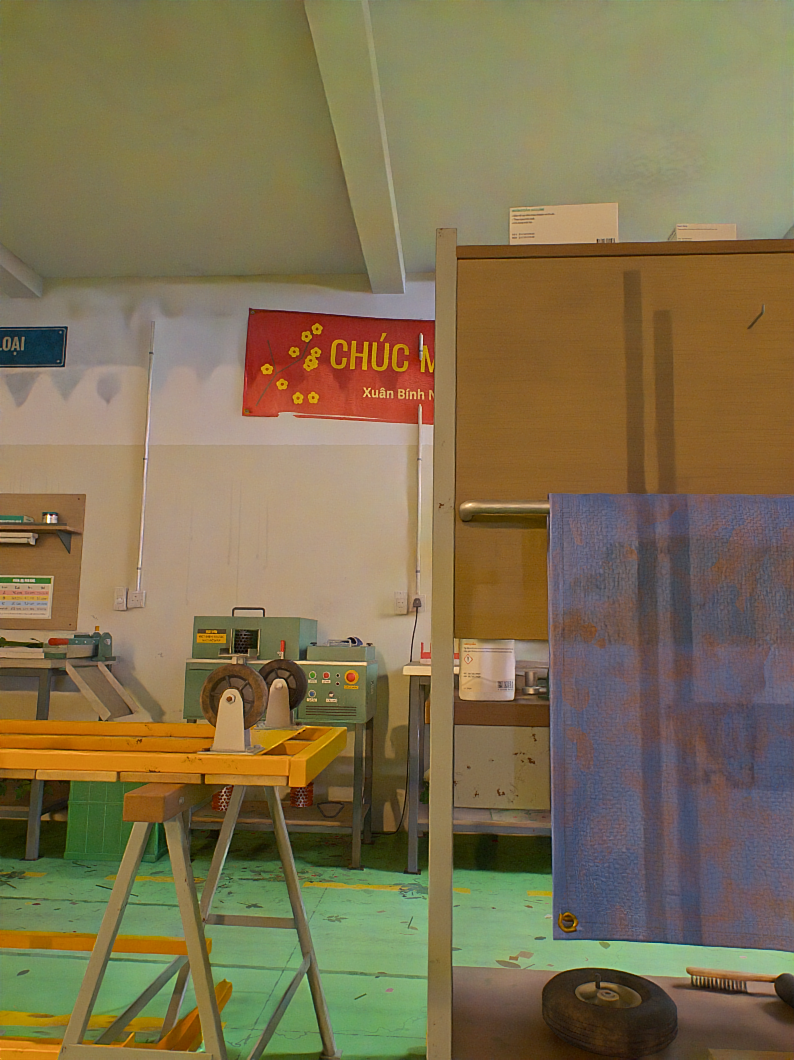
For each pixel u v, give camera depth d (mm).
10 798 3723
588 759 1286
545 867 3524
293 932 2696
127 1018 1613
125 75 2982
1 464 4549
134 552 4428
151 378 4536
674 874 1253
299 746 1684
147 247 4287
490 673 1468
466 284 1516
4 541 4334
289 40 2792
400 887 3197
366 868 3459
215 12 2675
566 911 1254
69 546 4416
